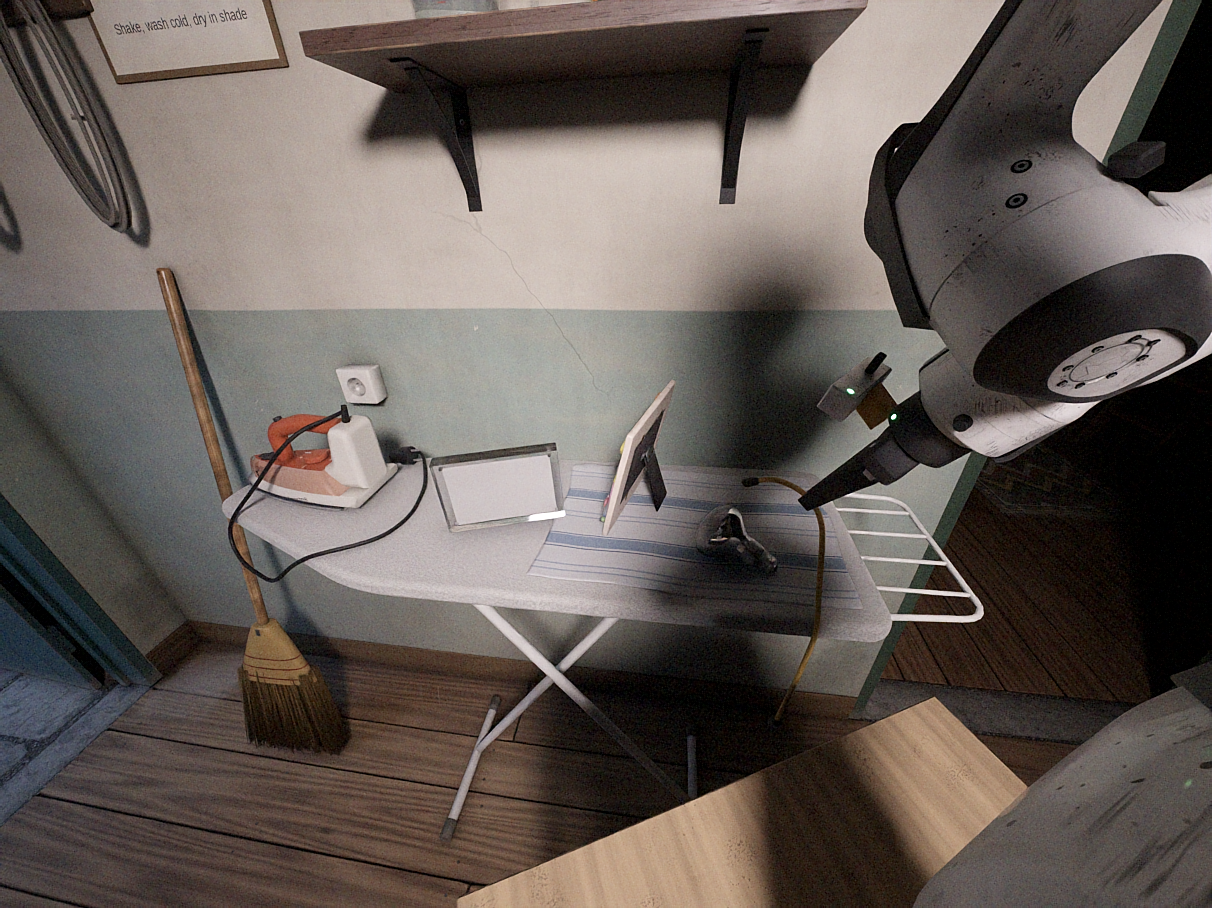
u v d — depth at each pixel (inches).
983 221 8.83
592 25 17.59
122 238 33.08
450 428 37.73
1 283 36.57
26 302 37.21
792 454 34.48
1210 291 7.64
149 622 55.38
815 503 18.52
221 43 25.82
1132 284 7.31
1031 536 76.89
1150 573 68.51
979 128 9.10
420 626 52.83
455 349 33.95
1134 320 7.50
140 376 39.59
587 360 32.87
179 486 46.31
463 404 36.34
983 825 13.18
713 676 49.88
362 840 41.73
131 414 42.08
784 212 26.35
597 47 19.59
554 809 43.62
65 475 46.74
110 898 38.26
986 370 9.23
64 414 43.35
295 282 32.96
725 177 25.51
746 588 21.96
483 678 56.17
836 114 23.72
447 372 35.05
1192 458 98.18
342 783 46.02
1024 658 56.48
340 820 43.16
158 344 37.56
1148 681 53.20
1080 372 8.61
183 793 45.42
